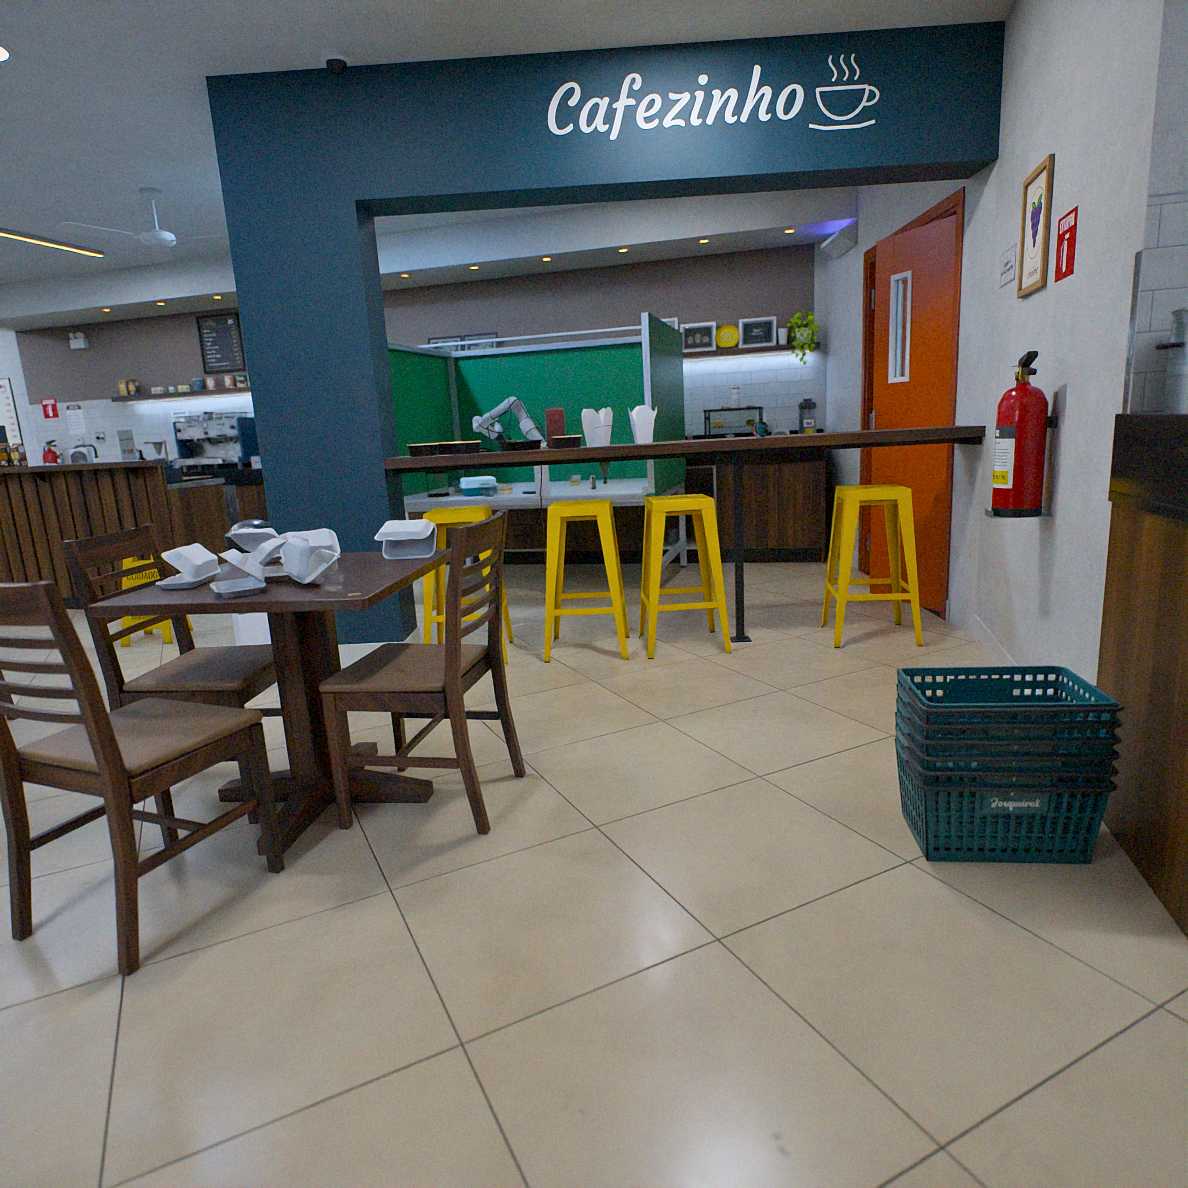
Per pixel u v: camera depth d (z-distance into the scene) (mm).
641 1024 1534
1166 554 1788
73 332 8126
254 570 2107
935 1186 1183
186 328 7773
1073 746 2059
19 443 5637
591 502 3945
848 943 1733
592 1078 1414
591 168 3521
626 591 5466
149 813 2040
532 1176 1235
